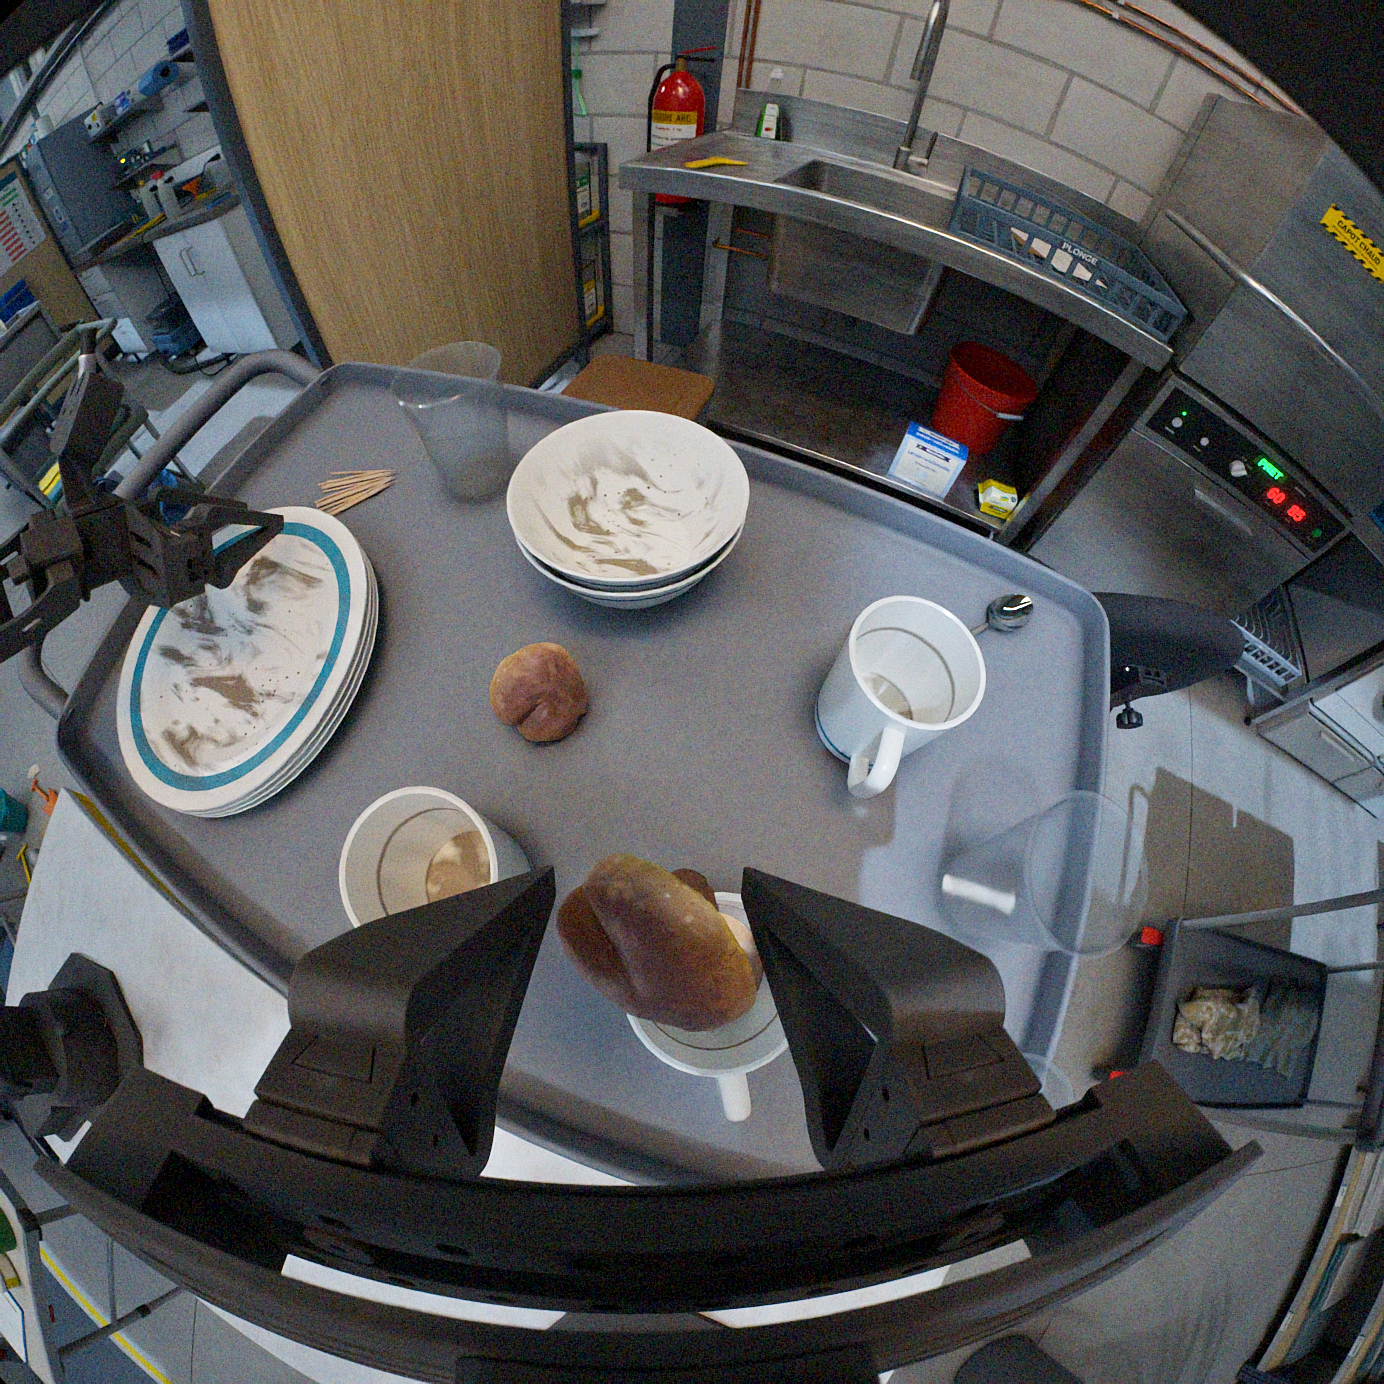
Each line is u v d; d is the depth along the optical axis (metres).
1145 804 1.284
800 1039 0.095
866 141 0.957
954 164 0.929
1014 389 1.354
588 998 0.254
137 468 0.289
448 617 0.332
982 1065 0.059
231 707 0.271
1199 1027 0.835
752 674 0.335
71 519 0.151
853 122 0.916
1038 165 0.844
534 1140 0.198
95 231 1.047
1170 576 1.085
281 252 0.538
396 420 0.406
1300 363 0.507
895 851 0.299
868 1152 0.063
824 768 0.315
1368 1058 0.907
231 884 0.248
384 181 0.628
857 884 0.290
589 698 0.319
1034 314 1.251
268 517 0.275
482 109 0.682
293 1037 0.051
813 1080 0.087
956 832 0.306
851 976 0.076
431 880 0.264
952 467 1.255
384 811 0.207
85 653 1.148
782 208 0.773
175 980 0.325
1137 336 0.698
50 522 0.139
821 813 0.304
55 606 0.149
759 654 0.341
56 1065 0.192
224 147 0.318
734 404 1.430
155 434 0.986
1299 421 0.592
